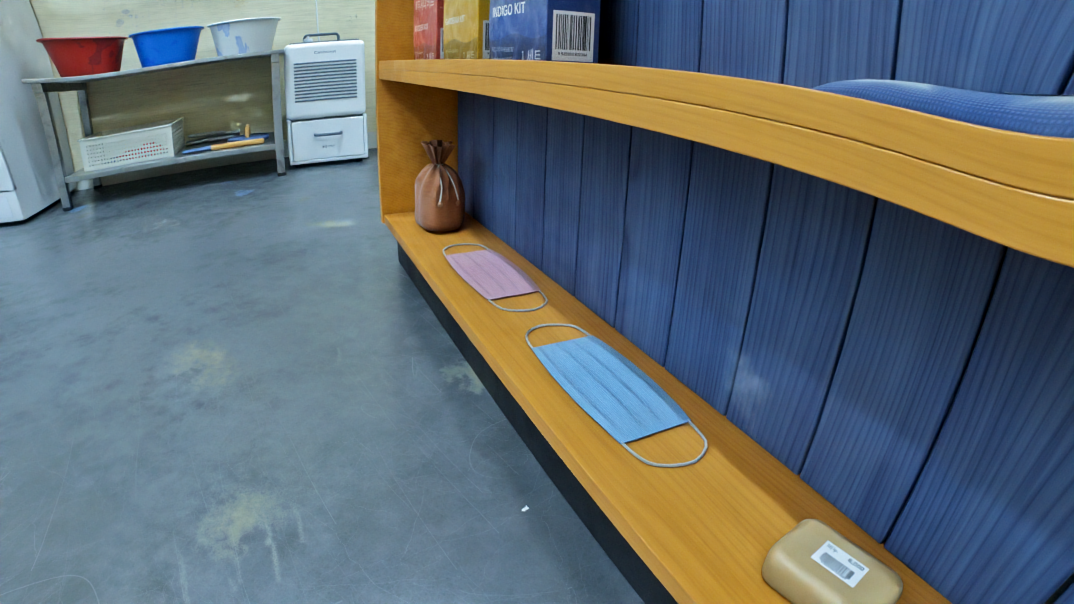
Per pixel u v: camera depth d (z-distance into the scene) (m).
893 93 0.178
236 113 2.081
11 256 1.118
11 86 1.386
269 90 2.107
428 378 0.721
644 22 0.501
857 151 0.178
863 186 0.179
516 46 0.537
